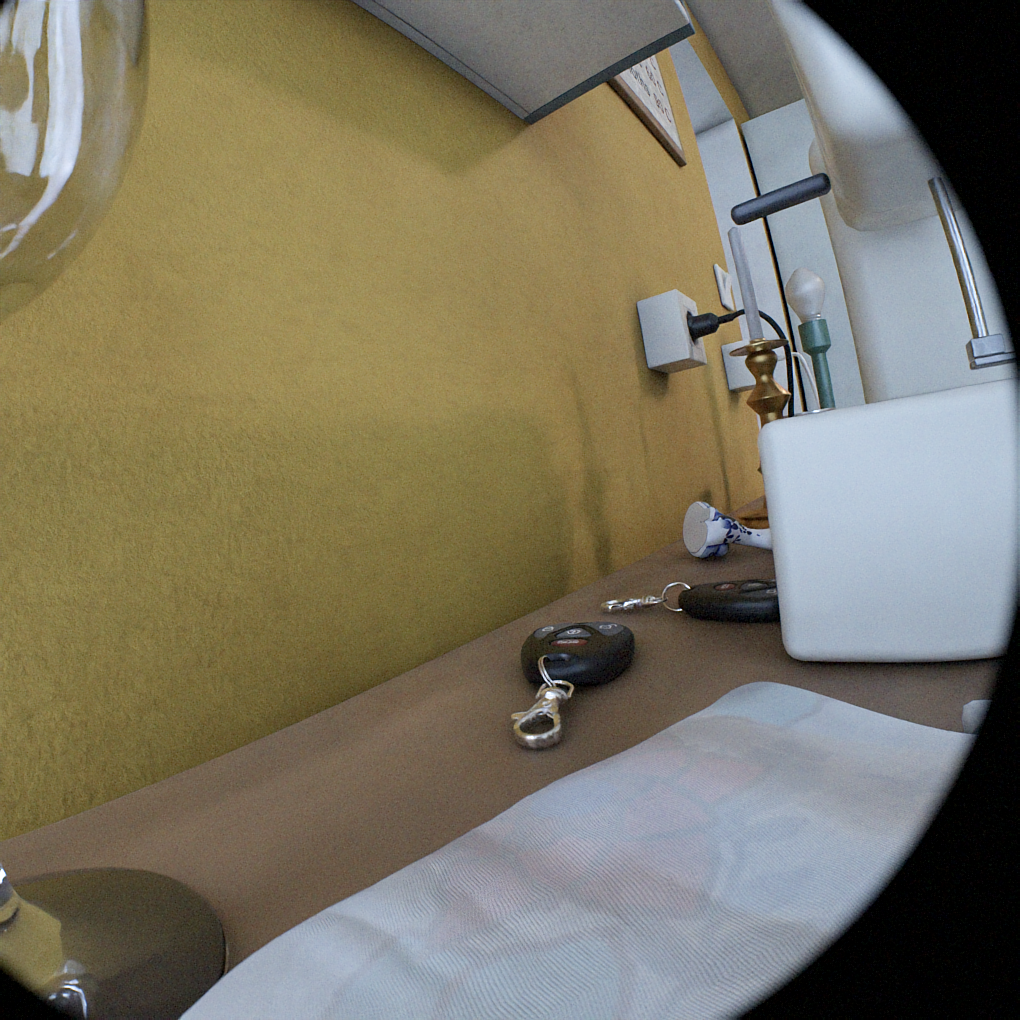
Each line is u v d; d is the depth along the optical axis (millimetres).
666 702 150
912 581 131
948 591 124
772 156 1776
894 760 64
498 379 385
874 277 319
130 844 113
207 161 236
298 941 64
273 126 266
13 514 169
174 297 219
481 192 403
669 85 1016
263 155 260
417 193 346
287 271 262
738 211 220
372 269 306
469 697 180
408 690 196
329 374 274
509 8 344
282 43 277
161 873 101
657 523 575
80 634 179
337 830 112
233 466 229
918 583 130
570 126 560
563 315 474
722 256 1074
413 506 306
